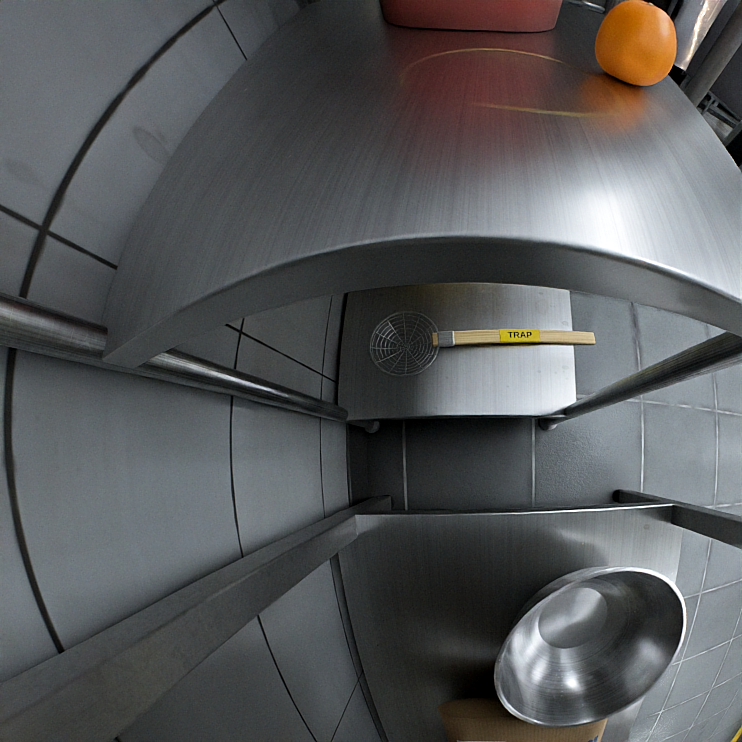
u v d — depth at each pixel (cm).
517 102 5.6
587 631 43.9
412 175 5.9
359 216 6.0
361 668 46.9
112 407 6.6
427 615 41.2
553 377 46.9
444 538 40.4
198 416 15.7
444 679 42.6
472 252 7.2
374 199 5.9
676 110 6.0
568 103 5.7
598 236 6.7
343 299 42.5
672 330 64.7
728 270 7.3
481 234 6.5
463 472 62.7
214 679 12.8
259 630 21.7
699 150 6.5
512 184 6.3
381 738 46.4
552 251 7.0
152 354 6.9
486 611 42.0
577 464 65.1
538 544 41.8
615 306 62.6
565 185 6.4
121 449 7.7
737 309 8.0
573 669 41.6
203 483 16.7
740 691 85.7
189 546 14.4
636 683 35.8
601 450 65.4
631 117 6.0
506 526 41.1
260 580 17.0
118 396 6.9
